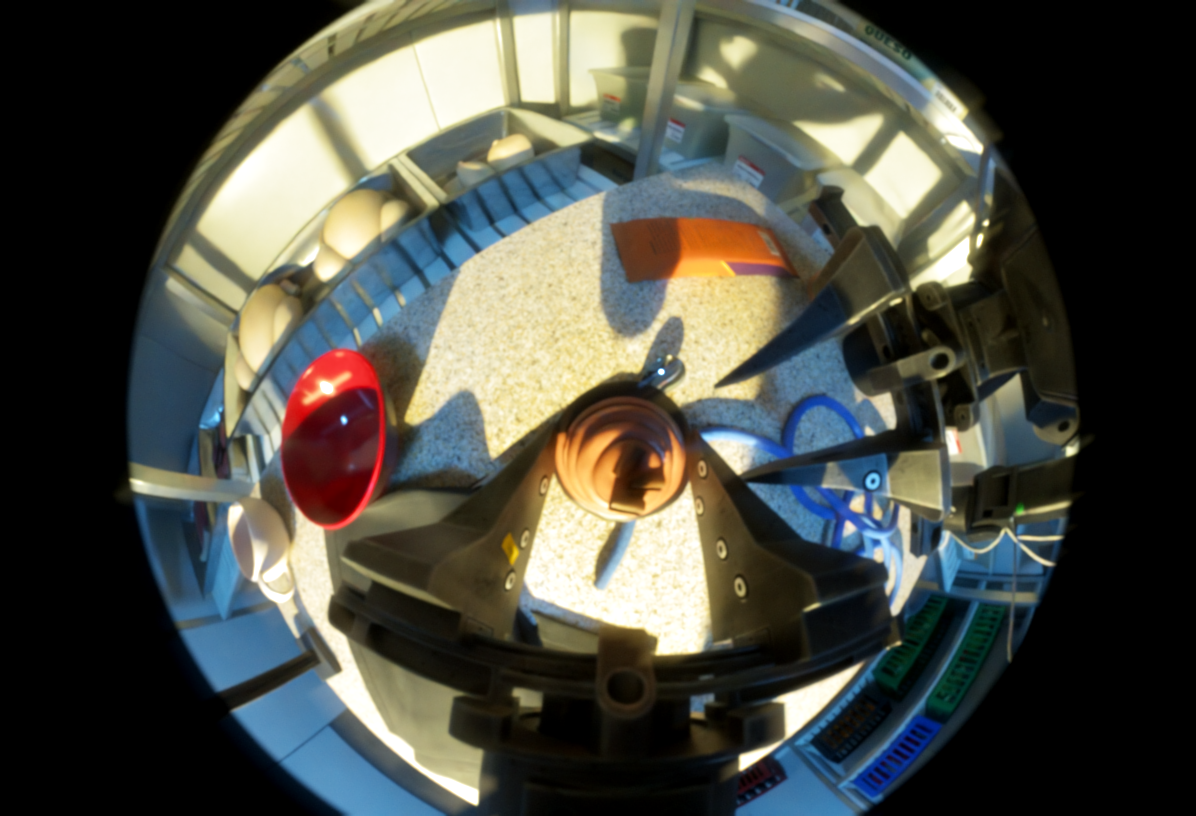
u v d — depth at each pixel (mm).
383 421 135
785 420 209
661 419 104
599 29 245
